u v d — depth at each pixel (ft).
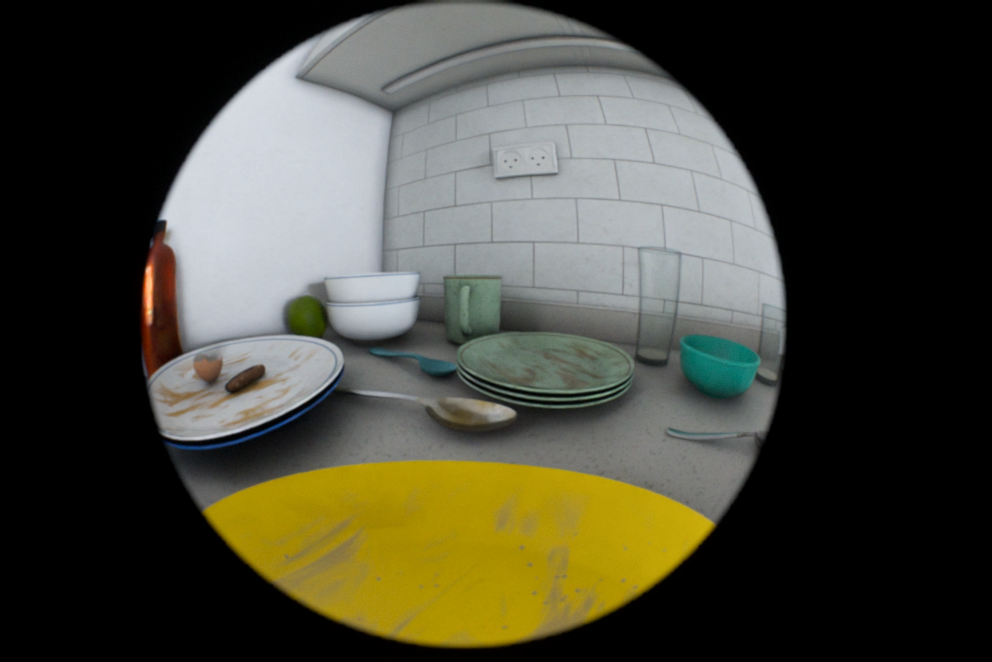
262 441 0.406
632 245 1.093
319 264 1.476
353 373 0.856
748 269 0.688
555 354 0.896
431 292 1.760
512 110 1.229
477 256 1.550
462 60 0.997
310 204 1.323
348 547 0.210
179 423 0.270
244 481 0.271
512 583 0.173
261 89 0.624
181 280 0.651
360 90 1.245
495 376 0.692
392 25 0.569
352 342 1.247
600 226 1.163
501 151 1.307
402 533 0.251
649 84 0.685
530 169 1.251
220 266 0.877
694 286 0.935
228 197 0.813
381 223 1.883
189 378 0.505
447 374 0.813
